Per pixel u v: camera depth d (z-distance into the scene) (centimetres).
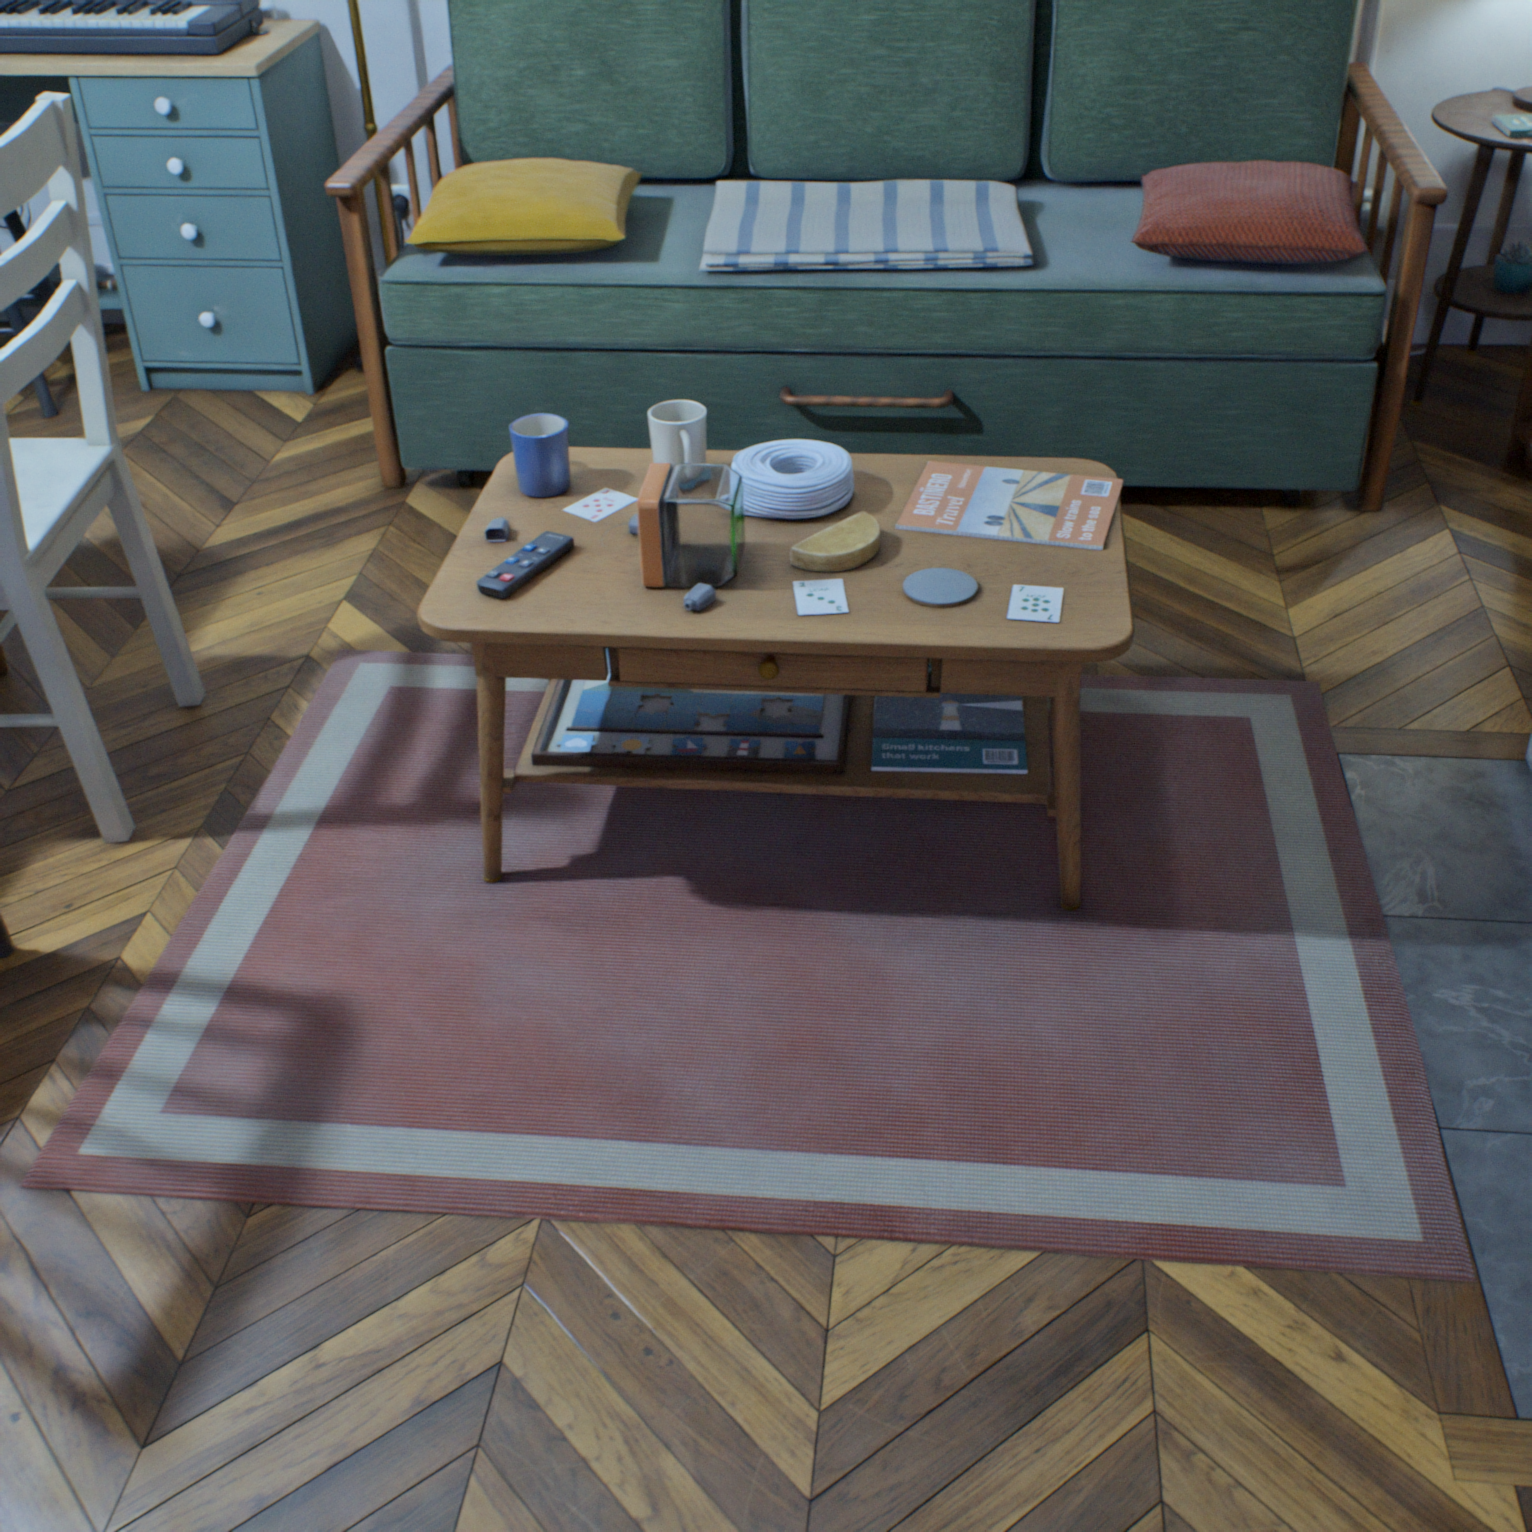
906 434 341.5
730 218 348.6
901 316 328.8
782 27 359.6
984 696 262.5
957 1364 186.4
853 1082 220.0
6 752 286.6
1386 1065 220.2
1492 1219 200.6
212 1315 194.2
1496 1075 219.1
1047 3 361.1
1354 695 290.5
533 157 375.6
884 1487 175.0
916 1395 183.4
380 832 265.3
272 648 311.7
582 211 333.3
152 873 259.3
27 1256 201.8
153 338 401.2
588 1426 181.4
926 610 228.1
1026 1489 174.4
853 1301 193.4
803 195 356.4
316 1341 190.9
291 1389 186.0
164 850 263.8
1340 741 279.7
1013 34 355.3
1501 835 258.7
